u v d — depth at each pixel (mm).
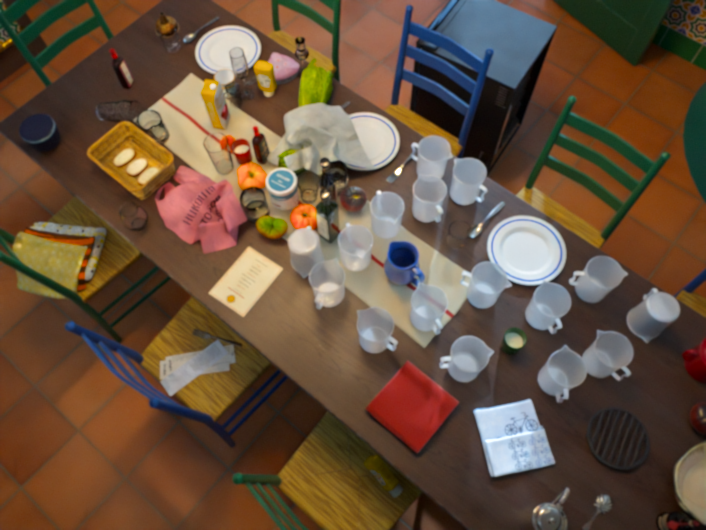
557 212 2450
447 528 2379
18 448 2539
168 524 2404
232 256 2057
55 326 2765
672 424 1796
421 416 1796
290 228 2098
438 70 2432
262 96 2346
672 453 1762
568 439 1784
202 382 2183
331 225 1965
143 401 2612
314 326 1946
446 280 2005
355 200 2068
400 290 1993
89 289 2345
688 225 2923
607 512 1699
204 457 2509
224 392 2166
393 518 1981
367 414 1825
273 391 2473
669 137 3141
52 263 2343
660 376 1857
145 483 2471
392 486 1961
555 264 2004
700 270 2822
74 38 2686
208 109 2174
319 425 2111
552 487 1729
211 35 2462
